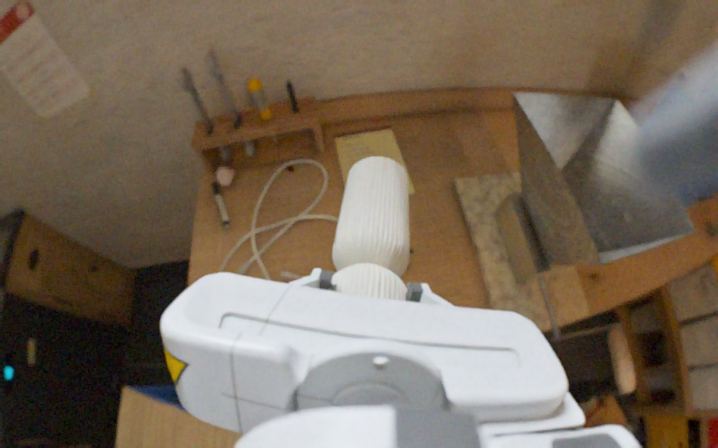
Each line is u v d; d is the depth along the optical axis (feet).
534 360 0.376
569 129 1.243
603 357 3.863
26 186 2.043
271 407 0.316
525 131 1.113
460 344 0.410
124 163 2.297
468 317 0.488
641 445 2.993
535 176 1.207
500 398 0.307
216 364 0.301
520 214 1.581
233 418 0.331
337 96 2.174
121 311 4.156
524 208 1.597
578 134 1.270
